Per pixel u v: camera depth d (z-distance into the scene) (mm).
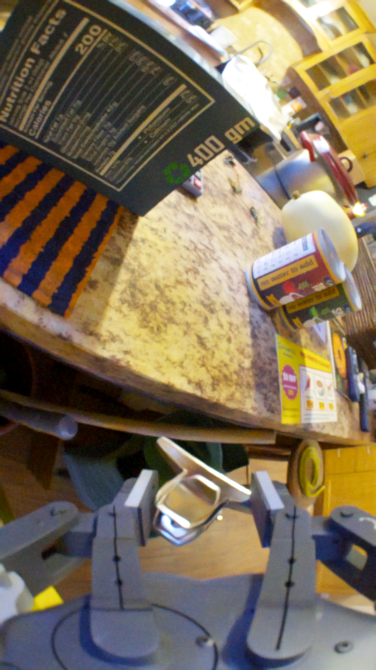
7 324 150
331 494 1839
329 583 1200
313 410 373
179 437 377
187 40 1386
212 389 234
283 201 643
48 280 152
